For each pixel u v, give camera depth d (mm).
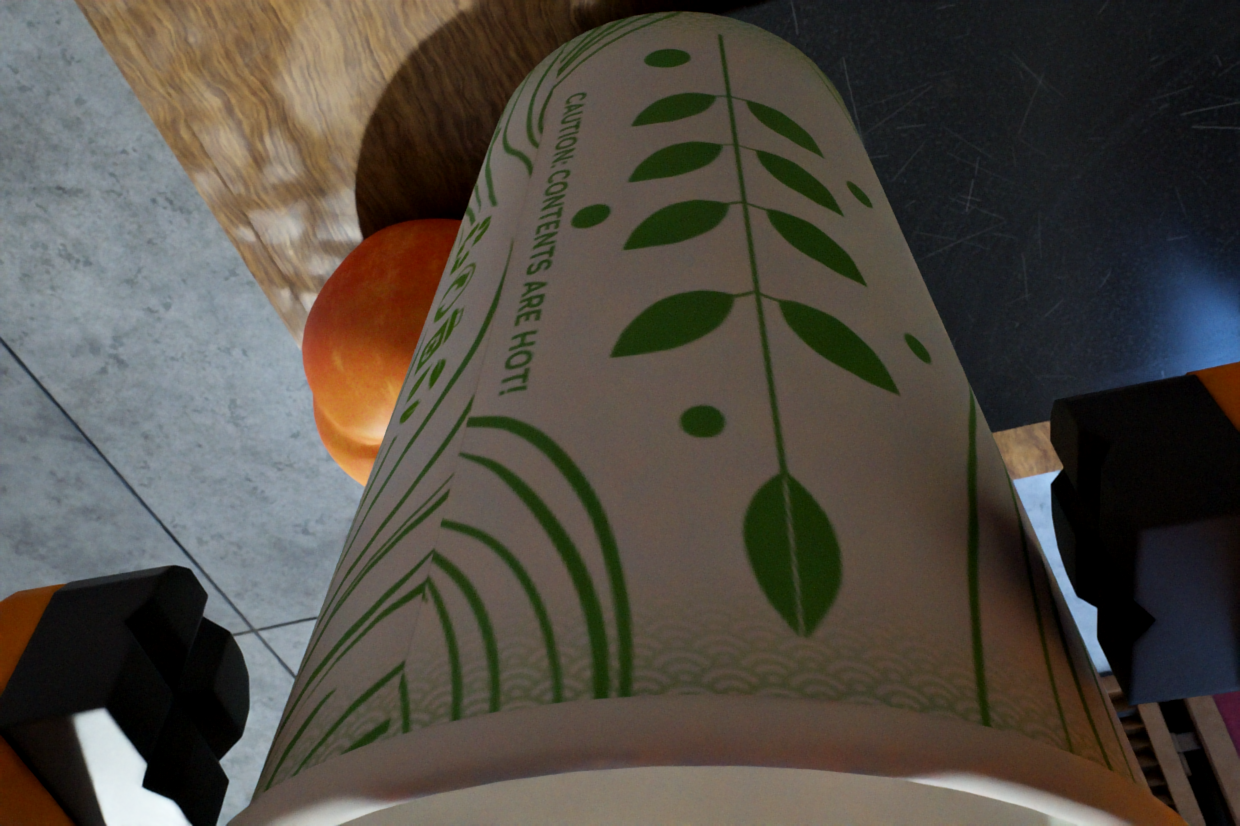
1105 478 79
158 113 326
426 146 334
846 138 140
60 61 1233
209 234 1384
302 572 1815
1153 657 82
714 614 73
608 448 86
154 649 93
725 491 82
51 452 1632
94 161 1316
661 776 141
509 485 87
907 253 128
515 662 73
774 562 77
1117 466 79
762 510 81
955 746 66
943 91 304
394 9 306
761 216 112
